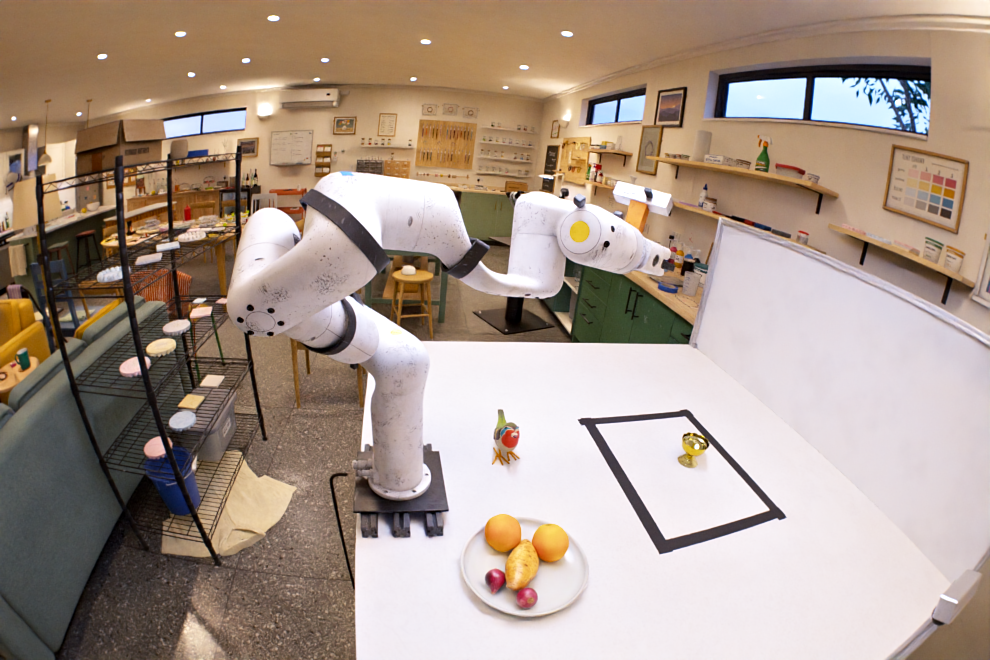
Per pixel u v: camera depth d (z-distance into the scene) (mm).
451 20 2736
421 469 800
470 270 505
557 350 1571
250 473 1802
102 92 3045
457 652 530
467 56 3979
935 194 1054
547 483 921
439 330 3690
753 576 689
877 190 1362
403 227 453
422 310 3674
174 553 1250
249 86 5163
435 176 6795
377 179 439
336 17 2524
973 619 668
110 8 1161
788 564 710
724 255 1581
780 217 2019
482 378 1317
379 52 3813
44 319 1717
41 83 1705
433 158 6723
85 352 1107
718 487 947
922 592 560
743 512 865
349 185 414
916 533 710
